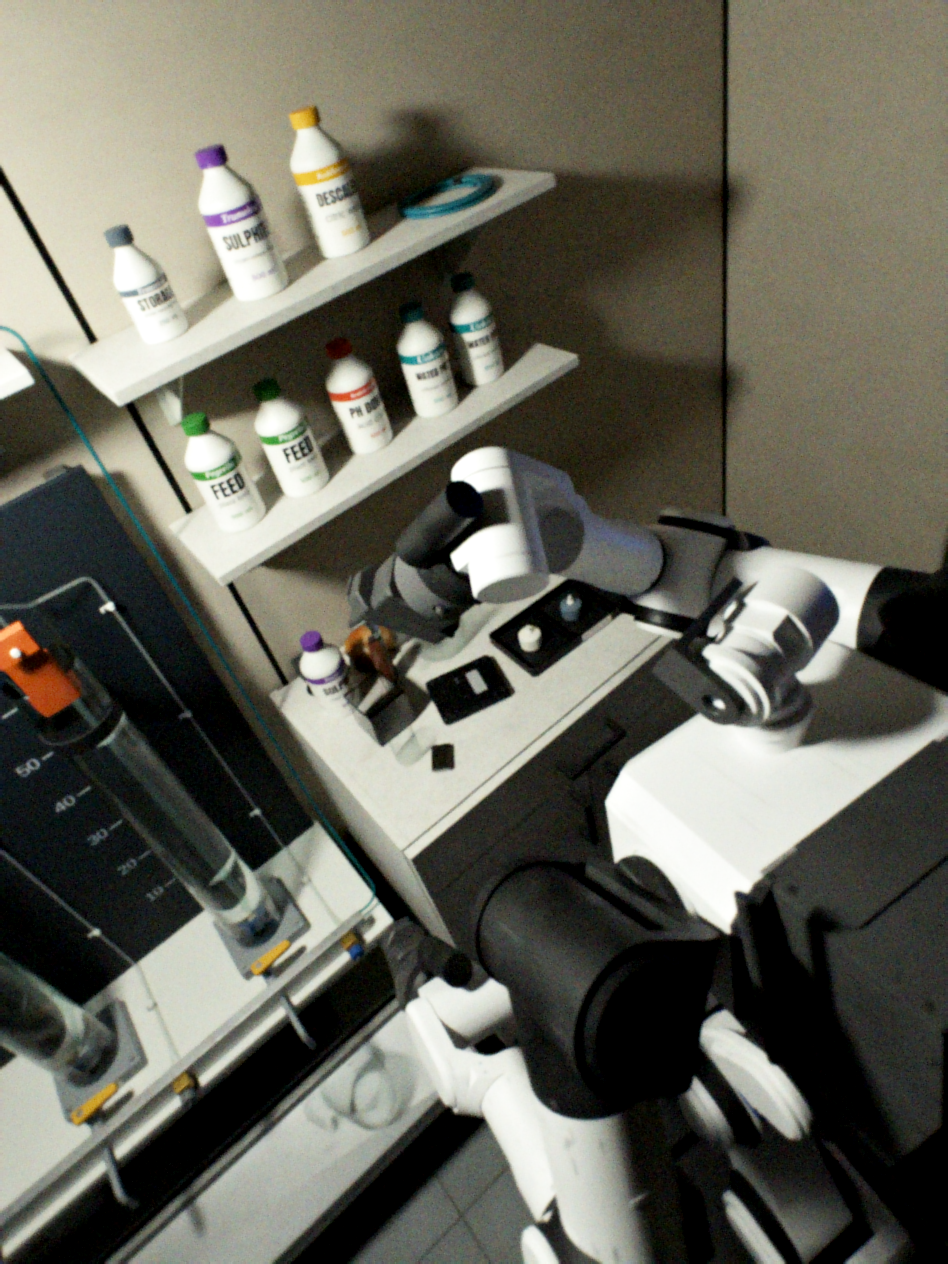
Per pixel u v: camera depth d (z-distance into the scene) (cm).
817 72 136.9
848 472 178.6
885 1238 112.7
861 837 49.1
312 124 96.7
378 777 125.9
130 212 99.0
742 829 52.3
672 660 51.6
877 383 160.7
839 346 162.9
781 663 51.7
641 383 173.9
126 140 95.5
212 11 95.2
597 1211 52.3
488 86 121.4
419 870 116.8
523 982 49.7
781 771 55.1
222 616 133.1
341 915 147.1
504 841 128.4
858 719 56.7
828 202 148.0
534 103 127.6
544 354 133.2
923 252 139.6
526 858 57.8
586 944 47.0
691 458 198.3
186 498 120.2
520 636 137.4
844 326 159.5
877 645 67.1
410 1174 160.6
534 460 67.3
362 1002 163.9
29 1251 137.9
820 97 138.8
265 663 143.0
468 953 137.3
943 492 162.6
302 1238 135.2
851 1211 117.8
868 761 53.5
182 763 135.7
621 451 179.9
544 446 163.5
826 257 154.4
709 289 174.4
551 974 47.3
